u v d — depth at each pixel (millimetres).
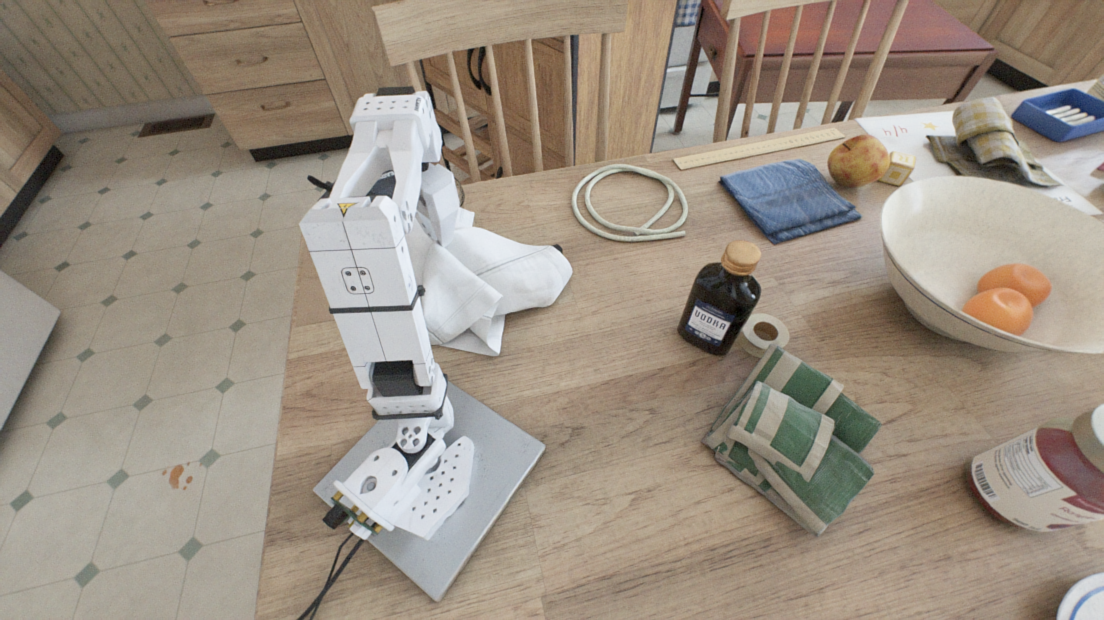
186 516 1132
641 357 508
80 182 1972
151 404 1321
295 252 1685
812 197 648
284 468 441
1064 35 2004
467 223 600
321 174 1969
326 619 367
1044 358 496
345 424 467
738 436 411
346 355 518
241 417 1290
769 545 392
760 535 397
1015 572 376
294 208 1836
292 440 458
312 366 510
